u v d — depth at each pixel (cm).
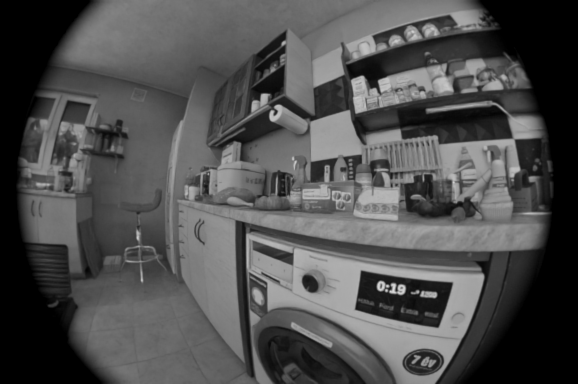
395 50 50.5
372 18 71.4
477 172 39.9
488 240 10.5
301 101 92.8
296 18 98.0
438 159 50.3
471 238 12.5
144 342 47.9
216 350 61.0
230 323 57.4
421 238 17.7
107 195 128.6
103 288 74.7
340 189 51.5
